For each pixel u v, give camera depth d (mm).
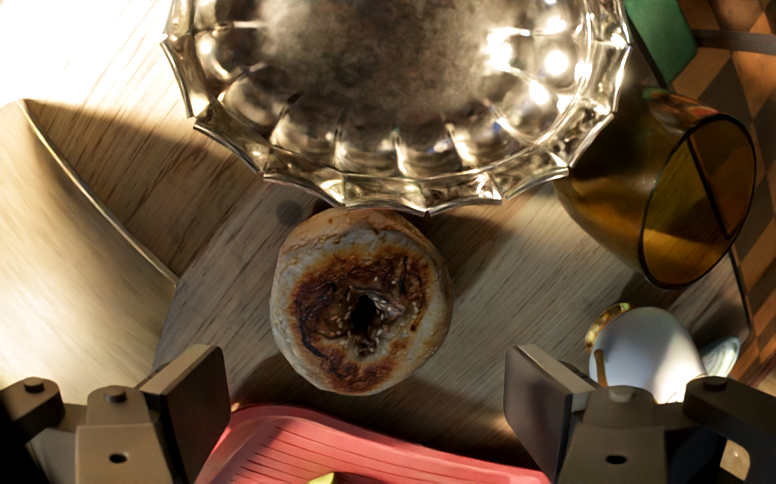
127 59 145
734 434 50
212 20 138
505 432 308
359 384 200
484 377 273
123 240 162
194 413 73
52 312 97
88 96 143
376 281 183
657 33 539
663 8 527
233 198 184
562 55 181
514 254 241
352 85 169
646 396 66
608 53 145
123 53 143
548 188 231
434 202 143
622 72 141
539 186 229
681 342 230
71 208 136
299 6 151
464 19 172
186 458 64
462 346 256
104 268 138
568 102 174
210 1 135
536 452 84
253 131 126
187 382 73
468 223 225
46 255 108
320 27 157
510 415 103
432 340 202
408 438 278
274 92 161
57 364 86
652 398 65
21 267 92
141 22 141
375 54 167
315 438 251
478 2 171
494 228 230
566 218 243
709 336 360
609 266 269
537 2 175
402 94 177
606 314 281
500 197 147
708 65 1170
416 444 254
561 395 75
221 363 96
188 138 168
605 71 147
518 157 158
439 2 166
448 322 205
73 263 121
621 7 132
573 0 166
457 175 153
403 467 287
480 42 178
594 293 274
